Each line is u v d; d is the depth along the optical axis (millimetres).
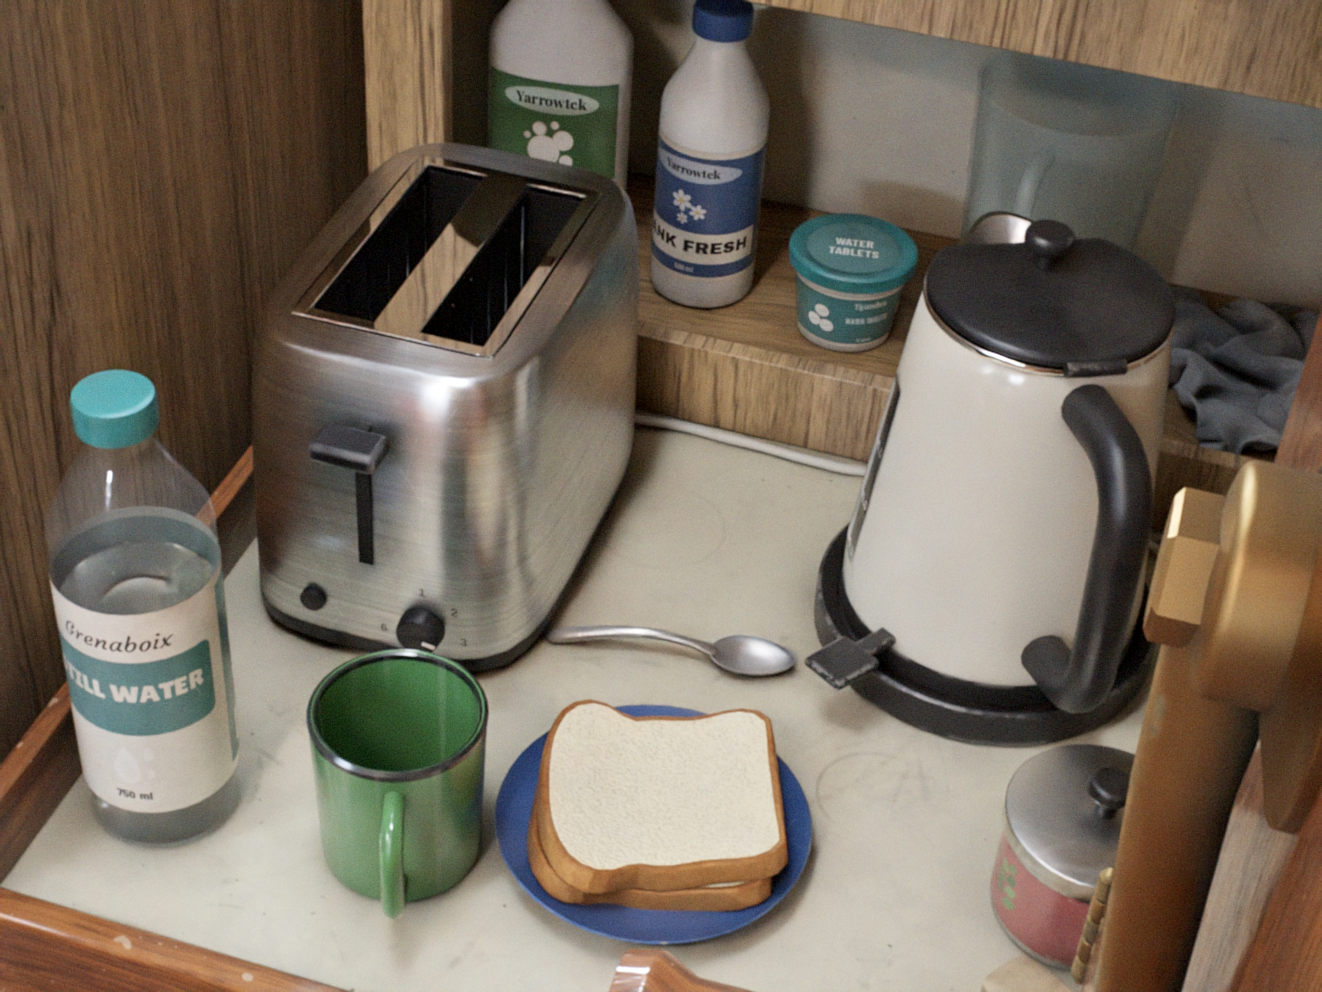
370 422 974
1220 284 1309
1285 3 984
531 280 1025
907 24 1049
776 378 1205
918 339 984
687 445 1225
